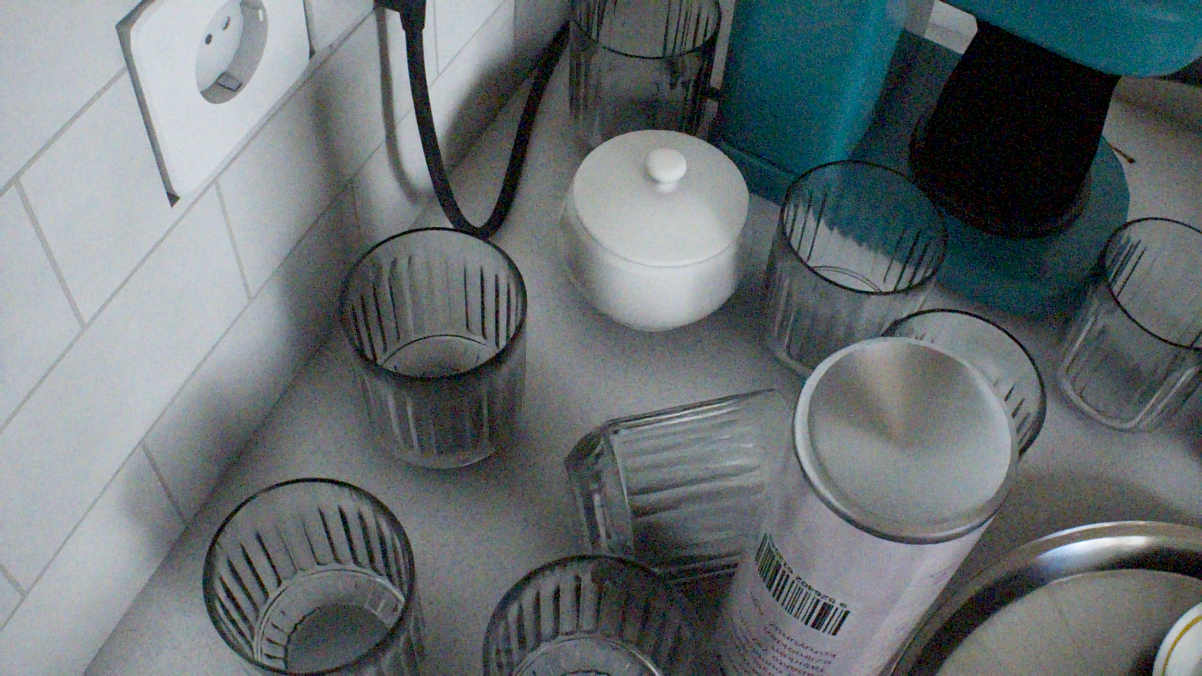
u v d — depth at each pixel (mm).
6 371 341
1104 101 548
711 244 525
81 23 319
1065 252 590
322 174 496
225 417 491
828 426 295
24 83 306
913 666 464
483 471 523
